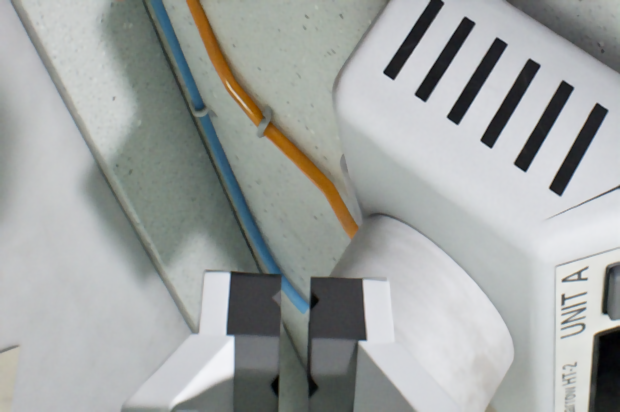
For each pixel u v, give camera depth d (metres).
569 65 0.395
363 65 0.403
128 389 0.854
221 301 0.194
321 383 0.194
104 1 0.674
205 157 0.818
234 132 0.751
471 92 0.393
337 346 0.191
